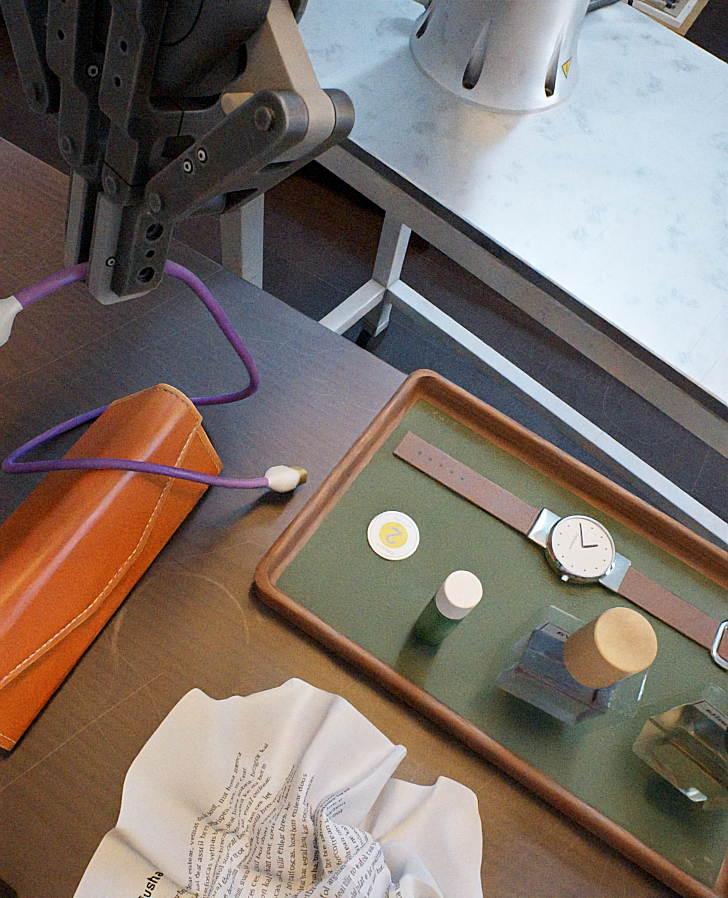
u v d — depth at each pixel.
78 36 0.190
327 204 1.646
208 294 0.289
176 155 0.218
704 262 0.603
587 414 1.485
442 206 0.592
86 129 0.208
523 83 0.640
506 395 1.476
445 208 0.592
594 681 0.300
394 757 0.329
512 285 0.602
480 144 0.630
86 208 0.224
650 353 0.553
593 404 1.499
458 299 1.574
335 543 0.396
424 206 0.610
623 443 1.465
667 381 0.563
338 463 0.401
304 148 0.180
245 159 0.176
